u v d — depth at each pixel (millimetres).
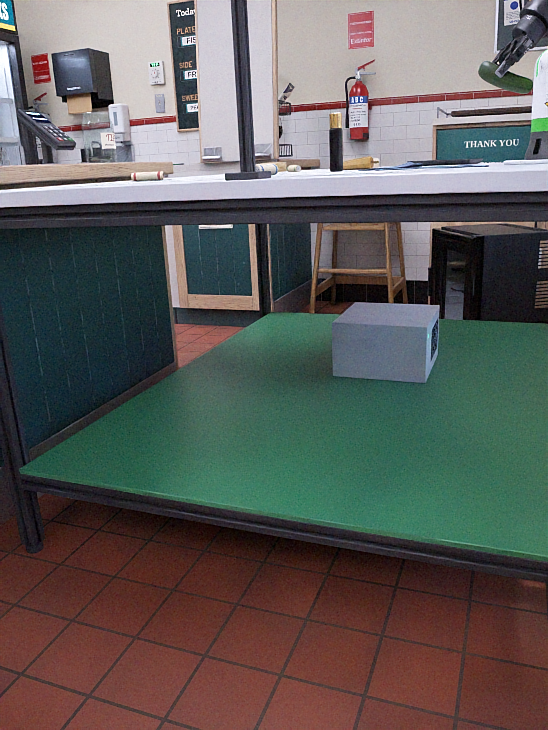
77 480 1349
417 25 3394
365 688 1056
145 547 1493
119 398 2088
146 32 3952
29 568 1429
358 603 1266
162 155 4181
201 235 3394
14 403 1383
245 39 951
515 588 1283
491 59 3318
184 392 1846
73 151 4415
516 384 1778
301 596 1295
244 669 1110
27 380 1676
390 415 1605
